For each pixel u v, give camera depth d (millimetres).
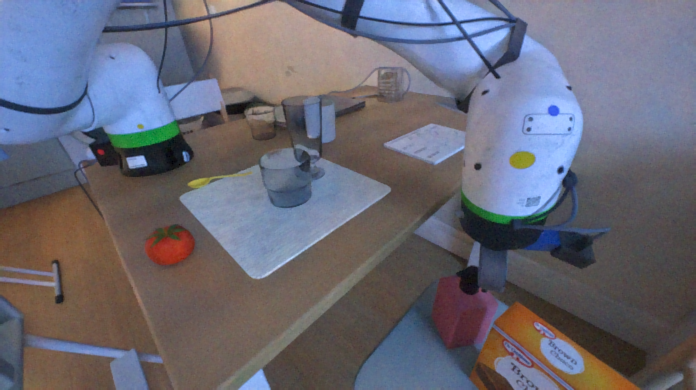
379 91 1024
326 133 696
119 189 552
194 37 2491
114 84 486
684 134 687
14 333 500
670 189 744
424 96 1079
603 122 783
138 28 375
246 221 440
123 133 551
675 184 734
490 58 324
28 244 1558
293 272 349
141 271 362
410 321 589
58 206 1888
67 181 2087
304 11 337
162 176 593
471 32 321
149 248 346
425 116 865
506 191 283
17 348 478
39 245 1546
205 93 1173
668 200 756
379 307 1121
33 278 1338
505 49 320
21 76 318
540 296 1124
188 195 516
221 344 274
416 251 1378
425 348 540
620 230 859
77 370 964
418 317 596
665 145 717
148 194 530
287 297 318
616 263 903
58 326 1112
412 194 490
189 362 261
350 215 441
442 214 1328
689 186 717
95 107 465
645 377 442
